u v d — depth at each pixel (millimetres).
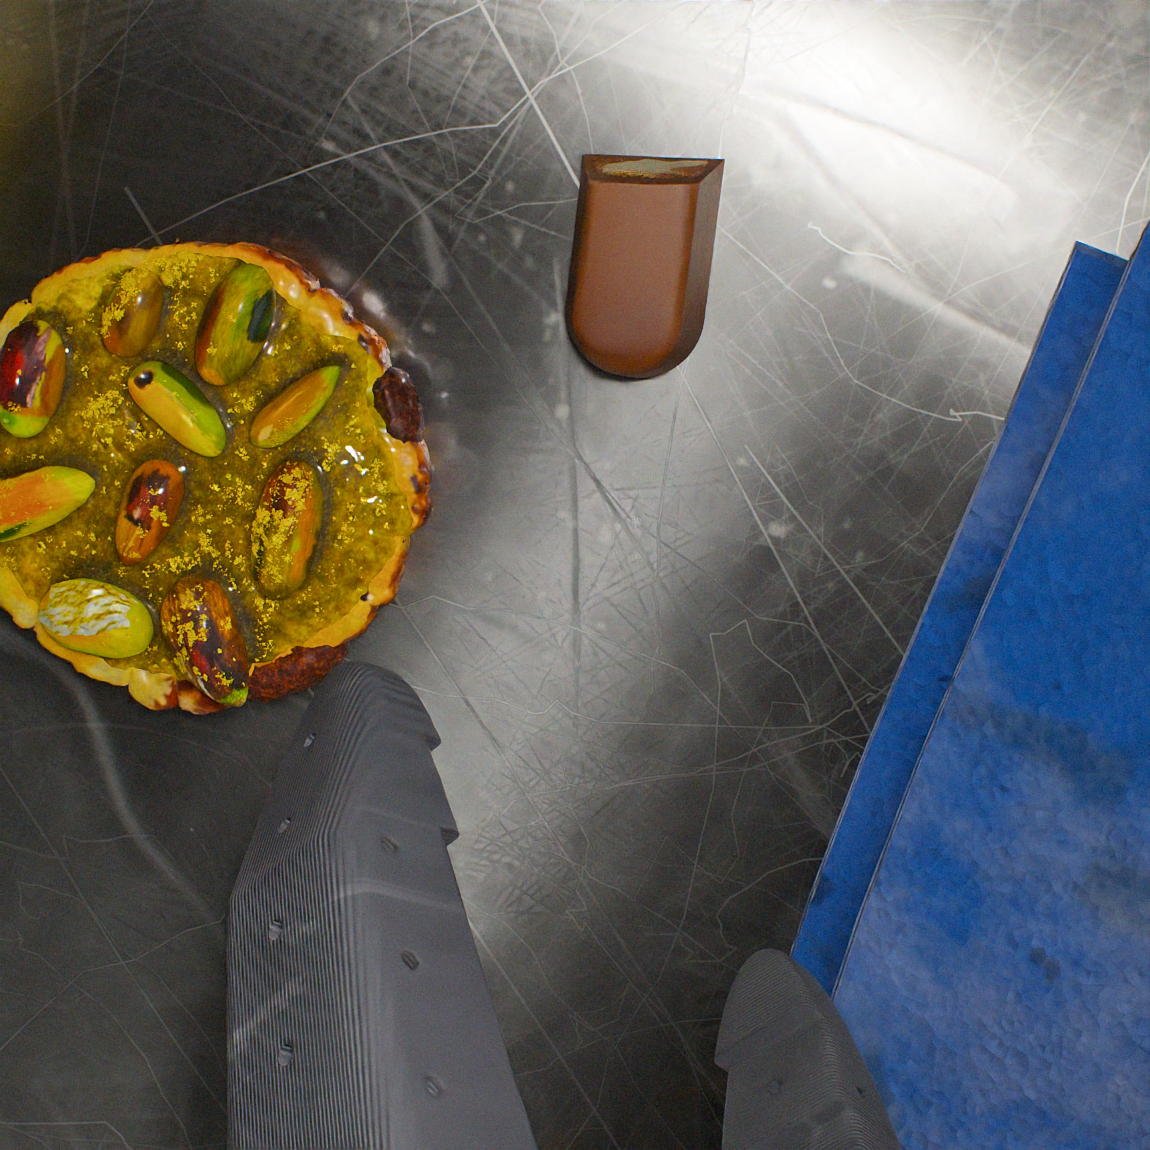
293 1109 138
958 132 286
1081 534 284
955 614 294
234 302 280
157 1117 330
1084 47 281
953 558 292
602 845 312
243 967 148
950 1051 300
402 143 295
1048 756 290
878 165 288
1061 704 289
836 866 303
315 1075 138
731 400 296
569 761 310
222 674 291
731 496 299
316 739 161
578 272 276
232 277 281
